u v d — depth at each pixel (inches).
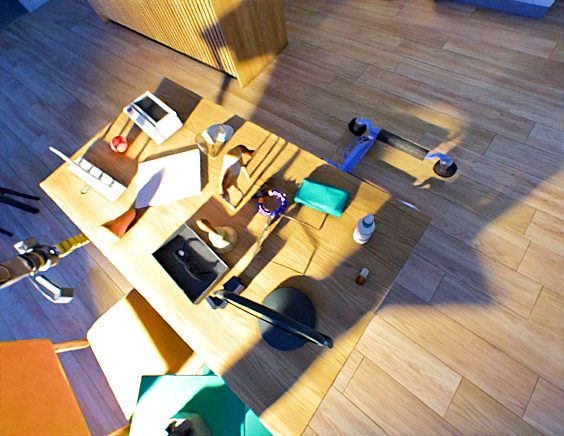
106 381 51.64
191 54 83.91
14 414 23.47
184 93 39.05
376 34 82.03
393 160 62.65
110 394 50.56
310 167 30.43
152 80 88.92
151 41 98.78
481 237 52.51
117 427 48.10
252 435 44.22
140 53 96.58
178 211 30.58
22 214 72.69
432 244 53.35
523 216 53.00
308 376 21.93
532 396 41.50
